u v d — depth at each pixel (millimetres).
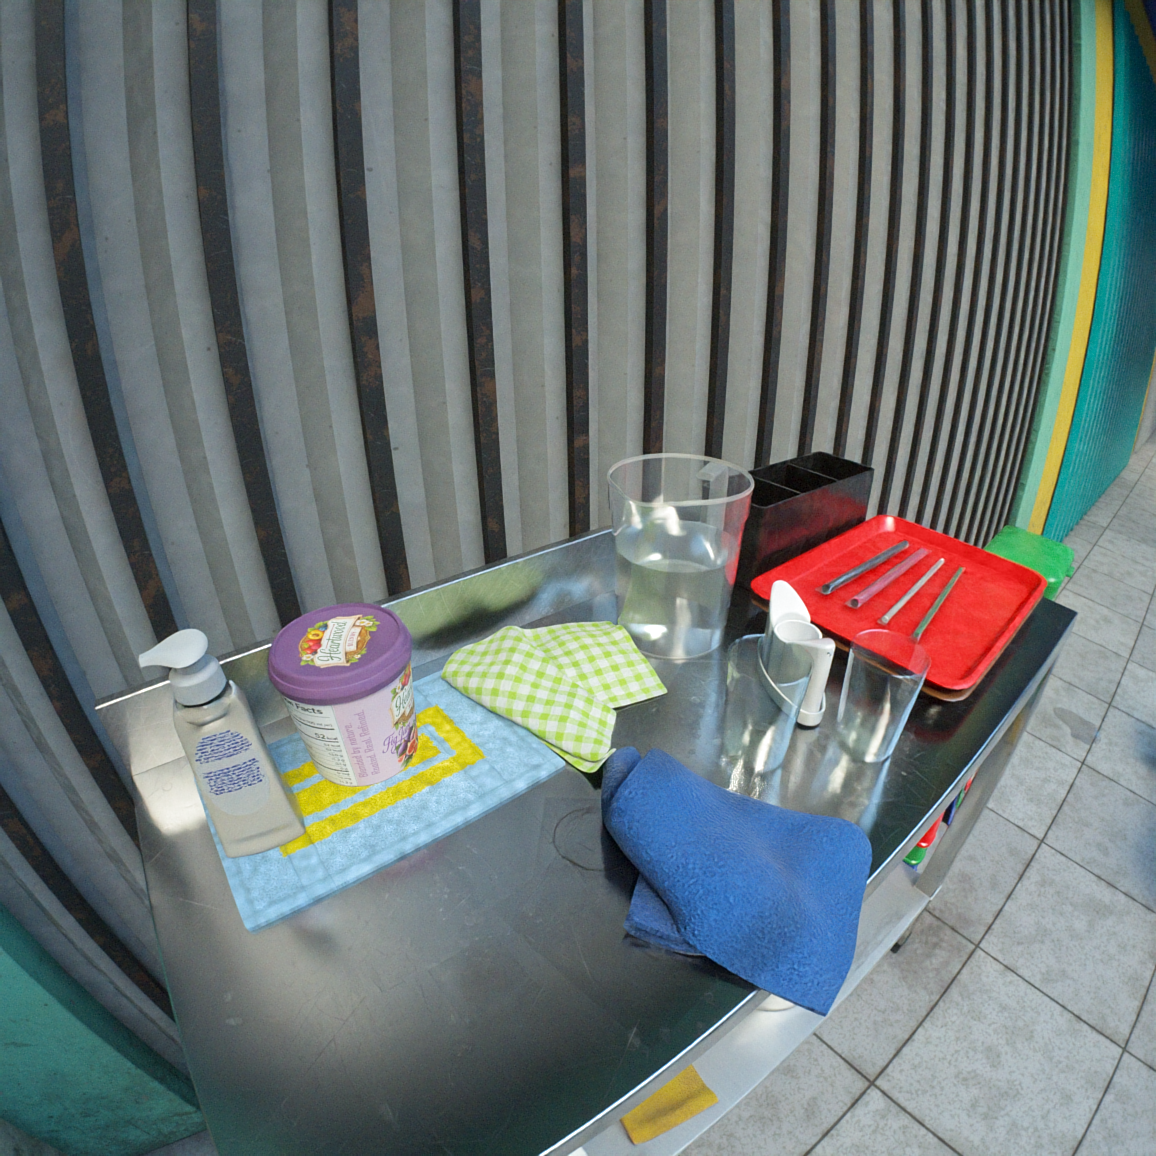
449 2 423
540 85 511
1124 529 2918
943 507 1560
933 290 1104
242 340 457
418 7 415
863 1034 918
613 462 791
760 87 657
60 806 528
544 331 641
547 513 747
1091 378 2069
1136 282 2331
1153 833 1178
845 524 821
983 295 1270
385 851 419
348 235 470
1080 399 2125
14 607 413
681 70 603
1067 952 970
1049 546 1561
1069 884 1114
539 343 648
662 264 676
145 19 301
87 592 485
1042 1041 821
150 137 353
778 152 708
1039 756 1485
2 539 389
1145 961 895
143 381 451
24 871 493
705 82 610
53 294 357
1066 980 916
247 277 469
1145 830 1193
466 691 565
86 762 497
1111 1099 678
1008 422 1704
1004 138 1069
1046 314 1641
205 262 420
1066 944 986
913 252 1009
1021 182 1221
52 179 311
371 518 612
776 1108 821
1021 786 1400
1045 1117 695
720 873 361
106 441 419
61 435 404
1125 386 2912
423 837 432
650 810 396
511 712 533
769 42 631
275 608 585
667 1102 696
